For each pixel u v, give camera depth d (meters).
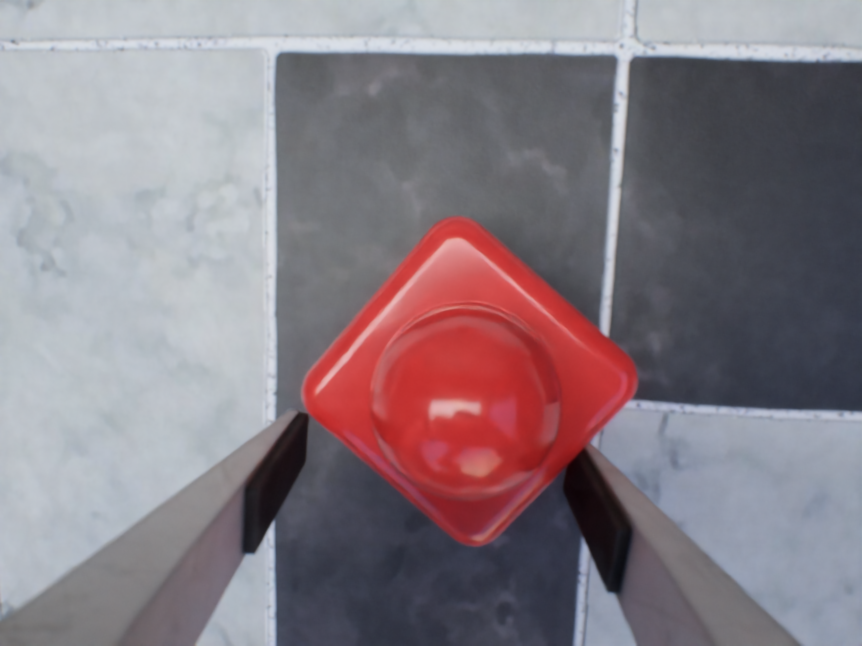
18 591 0.155
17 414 0.148
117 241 0.140
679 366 0.132
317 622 0.149
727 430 0.133
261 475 0.085
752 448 0.133
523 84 0.127
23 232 0.142
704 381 0.132
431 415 0.076
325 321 0.138
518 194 0.130
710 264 0.129
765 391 0.132
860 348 0.129
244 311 0.139
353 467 0.142
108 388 0.145
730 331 0.130
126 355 0.143
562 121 0.128
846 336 0.128
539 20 0.125
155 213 0.138
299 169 0.134
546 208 0.130
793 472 0.133
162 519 0.068
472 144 0.130
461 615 0.145
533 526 0.140
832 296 0.128
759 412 0.132
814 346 0.129
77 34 0.134
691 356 0.132
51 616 0.050
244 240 0.137
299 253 0.136
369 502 0.143
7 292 0.144
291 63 0.131
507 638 0.145
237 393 0.142
